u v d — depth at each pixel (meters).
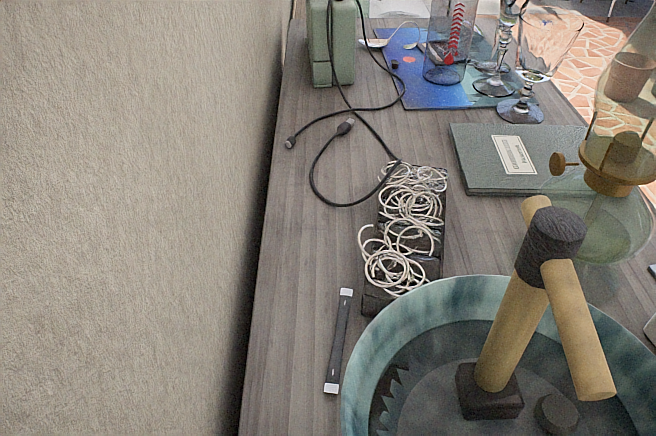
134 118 0.225
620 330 0.335
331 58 0.716
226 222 0.434
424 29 0.967
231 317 0.447
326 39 0.726
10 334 0.131
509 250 0.503
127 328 0.213
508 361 0.310
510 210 0.551
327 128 0.688
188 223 0.313
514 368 0.326
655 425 0.307
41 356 0.146
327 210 0.554
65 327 0.161
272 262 0.494
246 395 0.384
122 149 0.211
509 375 0.326
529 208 0.261
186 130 0.312
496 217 0.542
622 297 0.454
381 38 0.931
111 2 0.200
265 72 0.743
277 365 0.405
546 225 0.238
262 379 0.395
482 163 0.599
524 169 0.588
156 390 0.246
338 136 0.672
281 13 1.047
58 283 0.157
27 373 0.139
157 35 0.258
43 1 0.149
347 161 0.626
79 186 0.173
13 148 0.135
